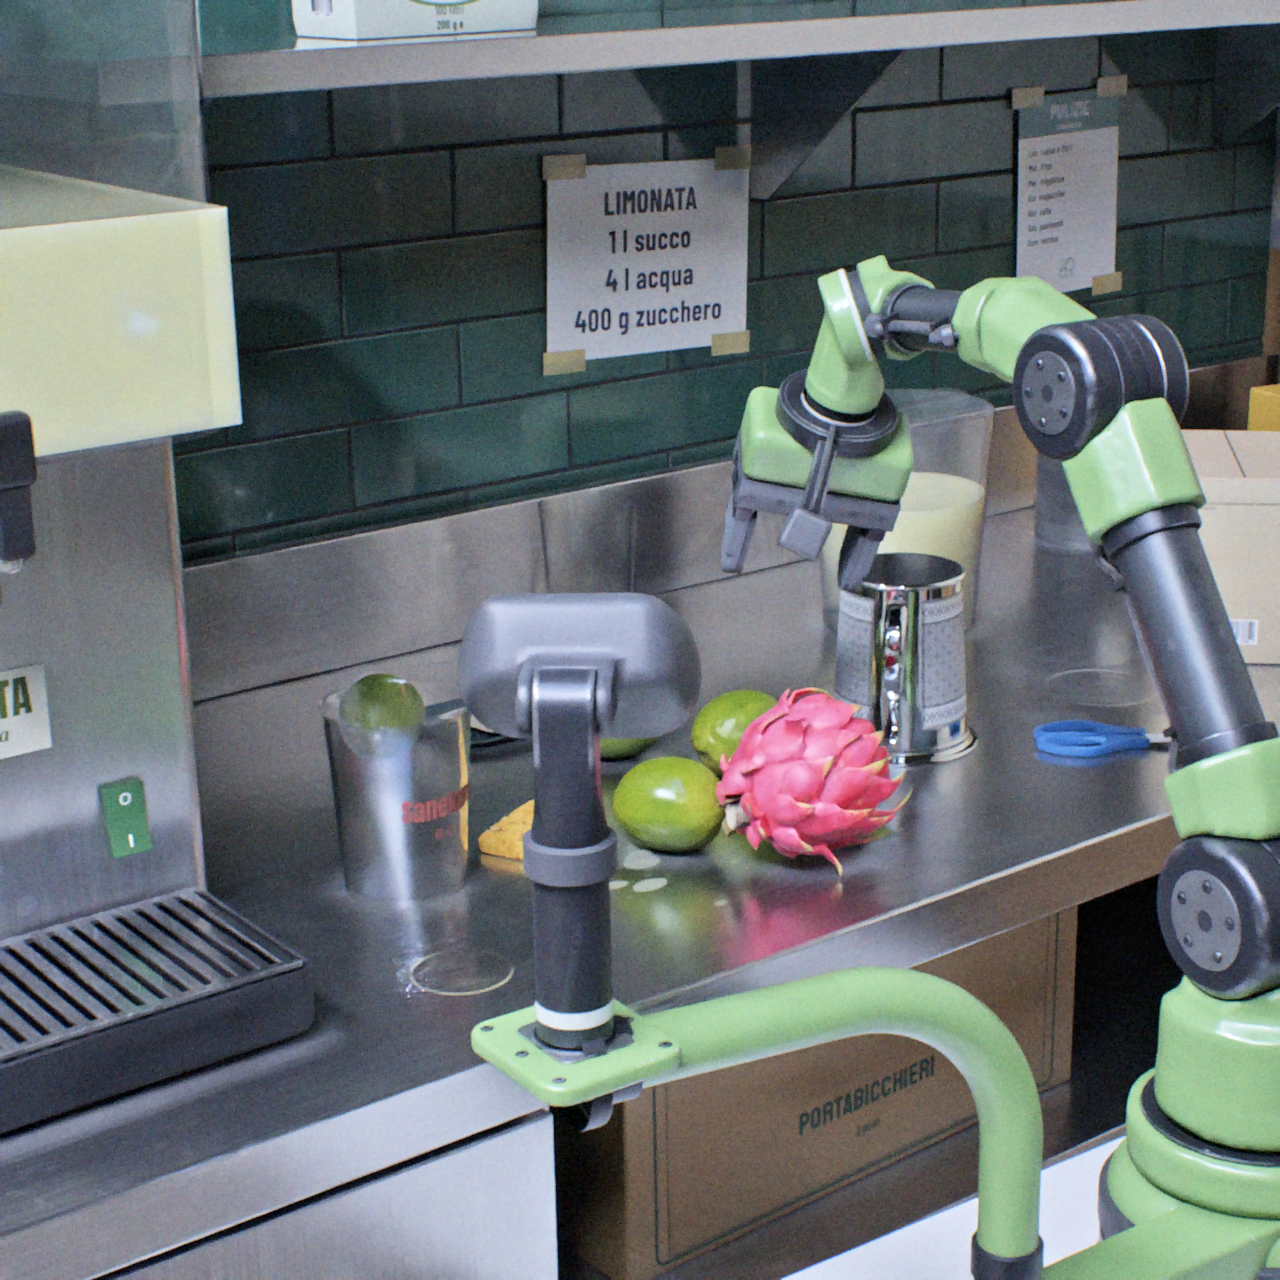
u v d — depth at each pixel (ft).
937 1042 3.061
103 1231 3.428
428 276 5.730
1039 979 5.232
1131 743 5.104
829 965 4.244
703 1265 4.690
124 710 3.985
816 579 6.412
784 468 4.393
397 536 5.742
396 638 5.811
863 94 5.824
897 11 5.677
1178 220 7.371
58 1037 3.592
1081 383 3.597
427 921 4.311
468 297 5.815
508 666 2.777
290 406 5.580
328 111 5.464
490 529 5.908
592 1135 4.589
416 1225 3.804
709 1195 4.695
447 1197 3.831
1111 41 6.990
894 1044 4.959
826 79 5.918
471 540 5.880
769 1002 2.933
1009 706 5.391
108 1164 3.498
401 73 4.767
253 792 4.949
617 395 6.173
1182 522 3.592
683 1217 4.661
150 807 4.061
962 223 6.791
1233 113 7.231
